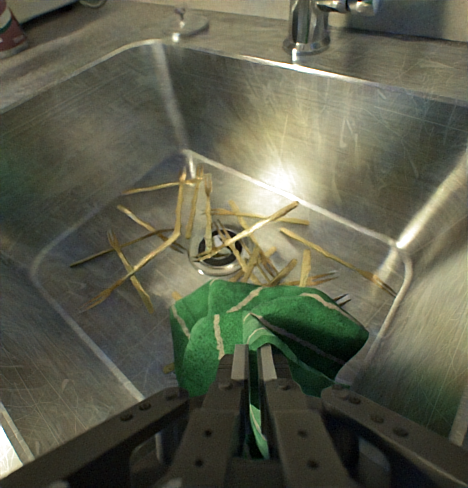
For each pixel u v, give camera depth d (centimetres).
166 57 39.5
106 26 45.0
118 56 38.2
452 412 11.5
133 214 43.2
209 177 46.0
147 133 46.6
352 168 32.5
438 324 18.1
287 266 32.2
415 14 29.5
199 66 37.0
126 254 39.3
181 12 37.4
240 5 40.4
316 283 33.3
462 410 11.2
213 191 44.6
